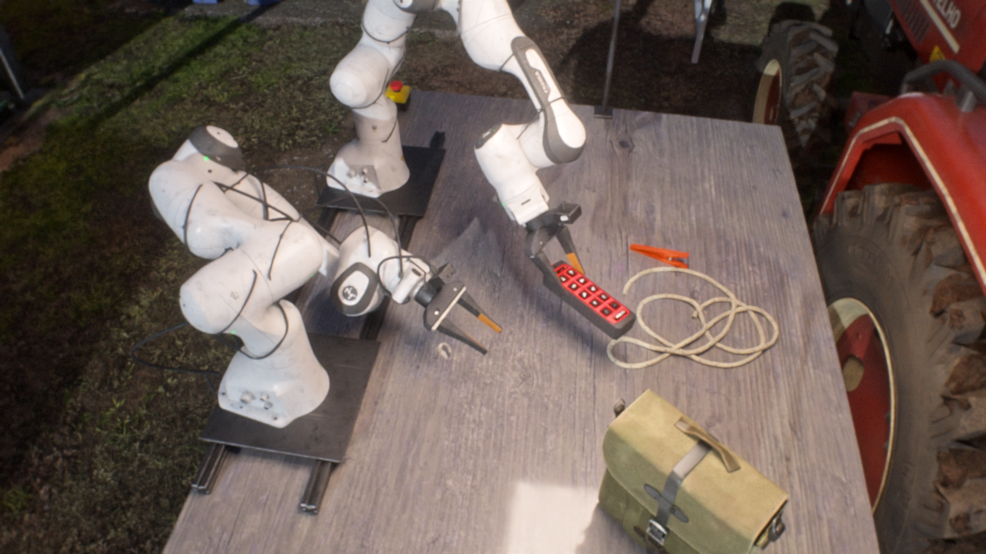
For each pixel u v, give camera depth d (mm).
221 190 1232
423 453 1324
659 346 1515
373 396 1413
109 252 2901
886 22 2798
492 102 2193
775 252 1731
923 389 1225
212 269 1073
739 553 963
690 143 2056
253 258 1095
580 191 1886
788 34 2799
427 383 1438
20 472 2165
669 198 1873
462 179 1914
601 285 1641
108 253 2899
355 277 1347
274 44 4196
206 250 1155
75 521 2058
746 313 1586
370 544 1195
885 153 1866
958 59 2164
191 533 1197
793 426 1374
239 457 1307
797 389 1438
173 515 2086
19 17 4550
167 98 3736
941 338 1188
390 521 1226
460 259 1695
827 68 2694
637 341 1512
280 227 1146
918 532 1174
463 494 1266
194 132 1270
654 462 1013
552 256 1707
